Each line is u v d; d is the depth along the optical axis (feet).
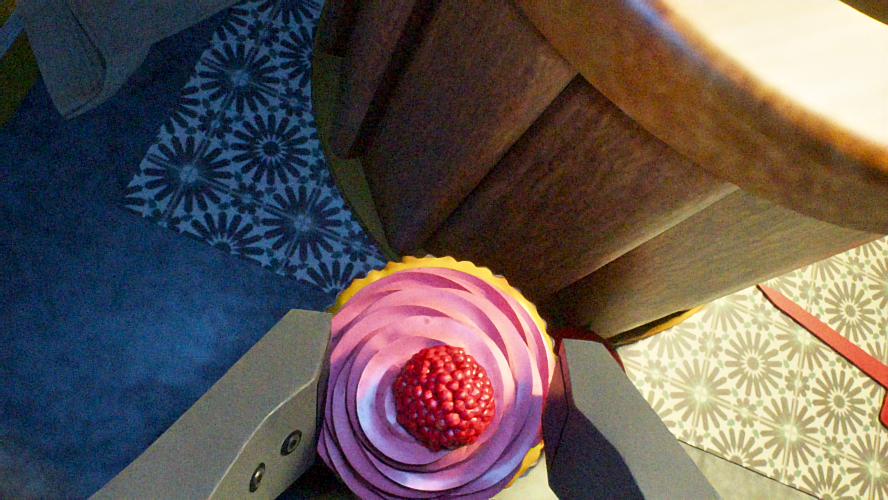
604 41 0.572
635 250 0.939
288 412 0.434
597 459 0.444
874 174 0.571
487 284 0.569
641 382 1.332
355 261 1.230
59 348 1.061
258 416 0.414
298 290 1.190
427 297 0.532
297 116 1.271
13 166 1.111
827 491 1.387
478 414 0.423
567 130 0.775
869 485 1.420
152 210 1.152
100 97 1.141
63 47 1.165
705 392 1.367
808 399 1.433
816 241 0.791
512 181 0.911
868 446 1.445
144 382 1.082
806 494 1.375
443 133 0.903
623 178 0.762
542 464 1.234
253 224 1.194
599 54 0.584
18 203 1.098
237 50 1.271
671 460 0.424
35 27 1.162
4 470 1.000
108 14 1.175
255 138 1.236
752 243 0.836
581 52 0.595
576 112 0.746
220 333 1.134
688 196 0.715
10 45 1.151
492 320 0.535
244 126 1.236
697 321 1.405
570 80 0.693
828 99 0.557
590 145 0.765
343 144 1.190
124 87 1.195
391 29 0.884
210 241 1.166
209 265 1.158
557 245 0.935
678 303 1.046
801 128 0.552
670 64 0.550
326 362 0.489
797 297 1.495
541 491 1.221
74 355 1.064
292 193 1.229
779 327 1.460
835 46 0.575
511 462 0.525
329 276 1.209
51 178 1.122
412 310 0.521
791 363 1.444
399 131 1.040
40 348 1.054
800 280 1.509
